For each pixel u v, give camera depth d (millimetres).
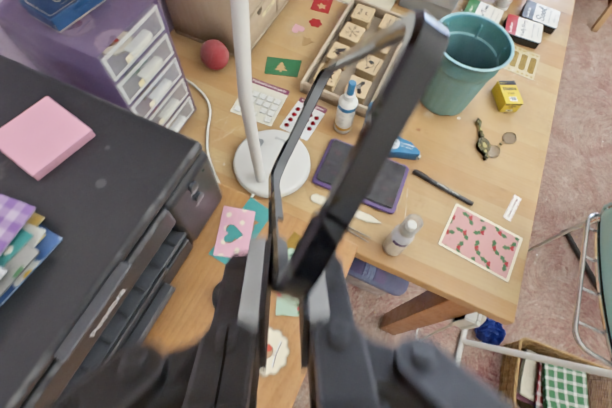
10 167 380
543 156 790
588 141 1789
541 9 966
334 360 76
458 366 76
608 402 1203
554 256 1516
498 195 740
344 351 78
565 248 1536
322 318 88
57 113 399
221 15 748
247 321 87
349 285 1398
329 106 801
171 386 74
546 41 947
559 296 1445
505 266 676
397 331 1245
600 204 1641
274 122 772
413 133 789
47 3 478
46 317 323
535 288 1451
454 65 675
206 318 475
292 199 700
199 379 70
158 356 74
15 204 335
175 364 78
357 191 81
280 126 768
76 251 349
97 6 512
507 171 767
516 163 777
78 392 67
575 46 2072
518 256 688
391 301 1385
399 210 708
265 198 696
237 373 72
